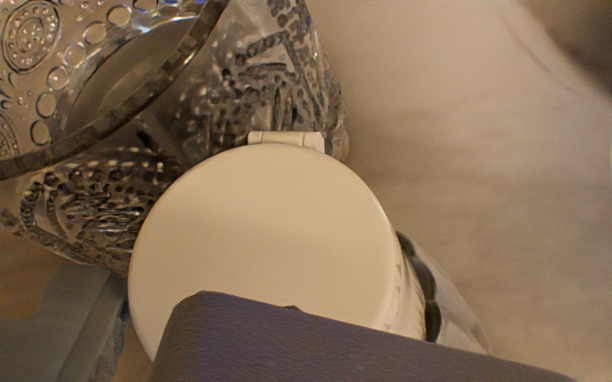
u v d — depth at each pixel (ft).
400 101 1.024
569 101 0.991
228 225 0.668
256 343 0.316
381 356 0.329
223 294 0.347
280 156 0.672
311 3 1.069
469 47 1.024
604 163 0.970
